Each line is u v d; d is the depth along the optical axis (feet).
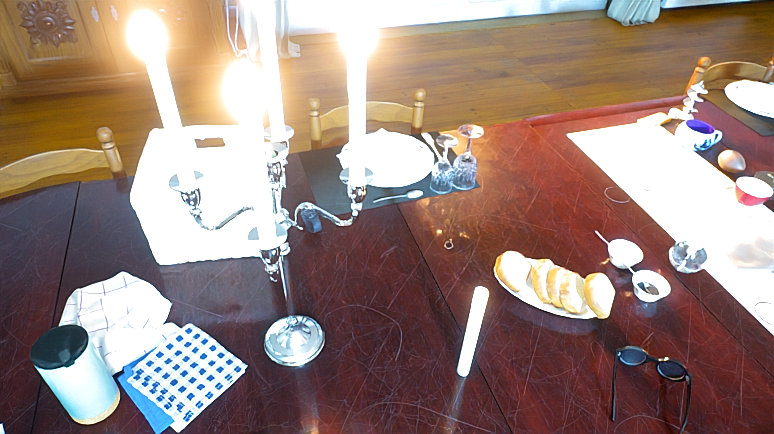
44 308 3.581
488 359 3.402
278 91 2.686
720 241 4.327
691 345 3.542
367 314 3.640
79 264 3.893
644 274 3.897
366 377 3.272
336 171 4.861
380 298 3.752
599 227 4.414
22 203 4.382
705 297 3.869
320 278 3.874
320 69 11.931
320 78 11.601
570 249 4.201
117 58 10.304
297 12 12.981
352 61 2.173
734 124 5.788
